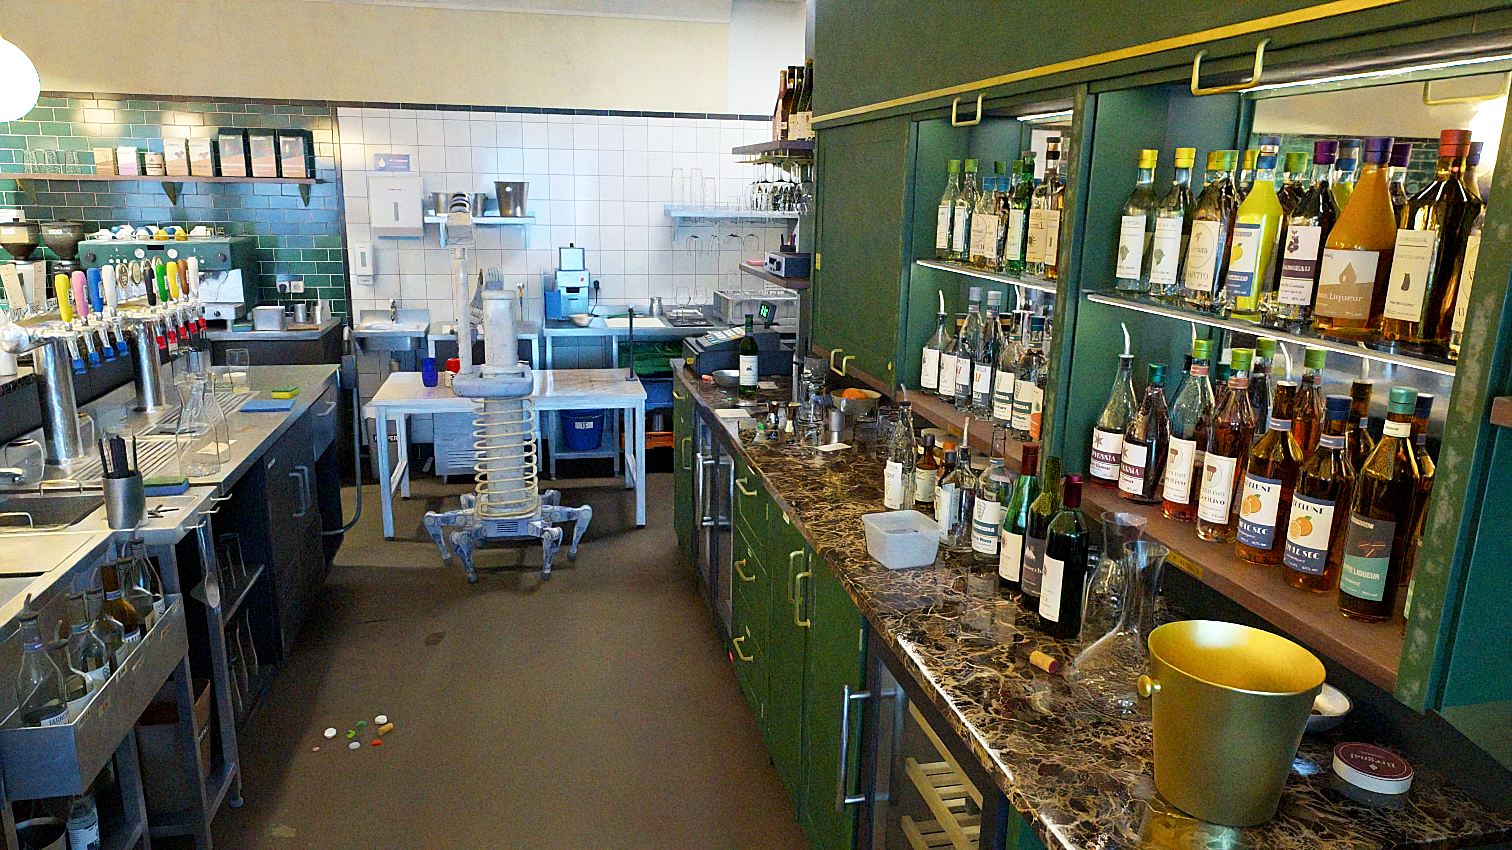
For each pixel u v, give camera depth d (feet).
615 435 19.499
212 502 8.470
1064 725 5.017
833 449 10.208
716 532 12.422
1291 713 4.040
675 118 20.269
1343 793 4.490
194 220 18.900
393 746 10.245
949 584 6.781
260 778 9.657
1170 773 4.344
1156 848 4.088
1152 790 4.485
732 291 20.995
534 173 19.957
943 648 5.834
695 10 19.719
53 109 18.000
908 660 5.748
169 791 8.283
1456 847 4.221
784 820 9.169
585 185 20.215
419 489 18.758
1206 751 4.164
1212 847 4.101
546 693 11.365
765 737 9.857
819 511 8.256
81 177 17.713
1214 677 4.649
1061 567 5.878
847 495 8.700
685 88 20.183
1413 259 4.280
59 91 17.945
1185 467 5.904
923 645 5.867
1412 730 4.807
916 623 6.163
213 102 18.487
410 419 19.551
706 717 10.917
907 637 5.968
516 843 8.780
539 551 15.727
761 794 9.554
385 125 19.188
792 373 14.185
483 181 19.795
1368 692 5.056
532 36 19.365
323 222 19.377
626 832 8.957
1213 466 5.573
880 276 10.091
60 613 6.619
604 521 17.179
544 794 9.490
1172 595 6.597
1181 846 4.104
